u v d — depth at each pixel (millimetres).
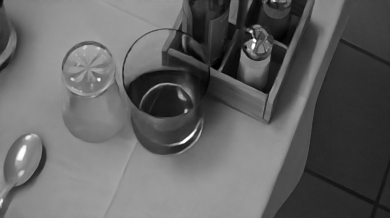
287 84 910
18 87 901
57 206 847
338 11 952
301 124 922
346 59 1784
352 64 1780
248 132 886
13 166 861
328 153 1695
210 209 851
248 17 914
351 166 1685
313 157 1691
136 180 861
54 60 915
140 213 847
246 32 831
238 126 889
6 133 878
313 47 930
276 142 883
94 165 867
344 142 1706
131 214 846
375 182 1672
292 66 920
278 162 874
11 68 910
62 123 885
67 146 874
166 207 851
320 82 1011
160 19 939
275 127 890
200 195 857
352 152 1698
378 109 1739
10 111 889
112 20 937
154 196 855
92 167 866
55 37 927
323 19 945
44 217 842
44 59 915
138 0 949
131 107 895
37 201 849
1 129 880
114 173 864
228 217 848
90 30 932
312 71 918
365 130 1718
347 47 1797
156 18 940
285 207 1646
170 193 857
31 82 904
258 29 827
